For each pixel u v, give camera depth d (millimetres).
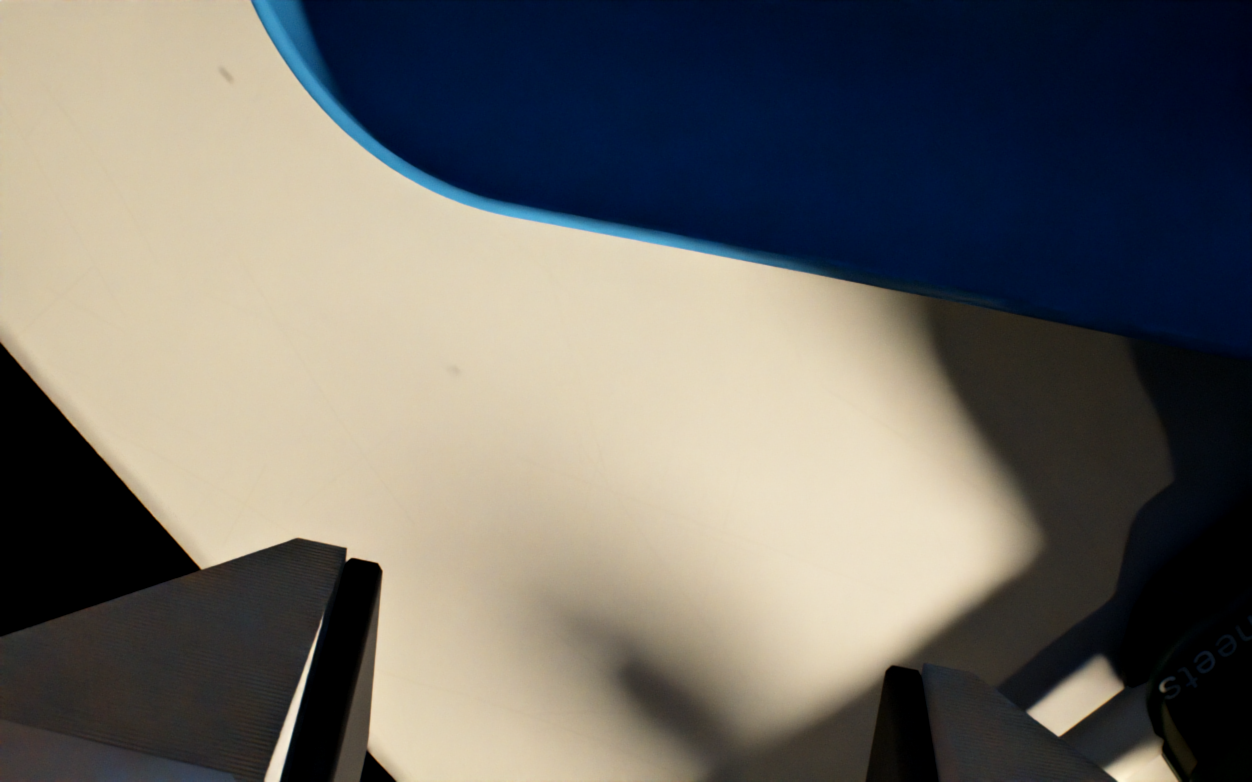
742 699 323
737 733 327
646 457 299
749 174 260
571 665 319
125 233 278
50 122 269
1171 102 269
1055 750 99
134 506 1267
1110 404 297
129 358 289
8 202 275
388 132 244
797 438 298
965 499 305
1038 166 269
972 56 265
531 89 259
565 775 331
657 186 254
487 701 322
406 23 256
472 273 283
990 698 103
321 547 105
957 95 267
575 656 318
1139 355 292
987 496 305
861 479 302
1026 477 303
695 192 255
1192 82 267
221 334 287
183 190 275
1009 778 95
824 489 303
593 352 290
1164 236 270
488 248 281
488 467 300
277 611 96
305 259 281
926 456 301
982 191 267
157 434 295
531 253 282
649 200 252
